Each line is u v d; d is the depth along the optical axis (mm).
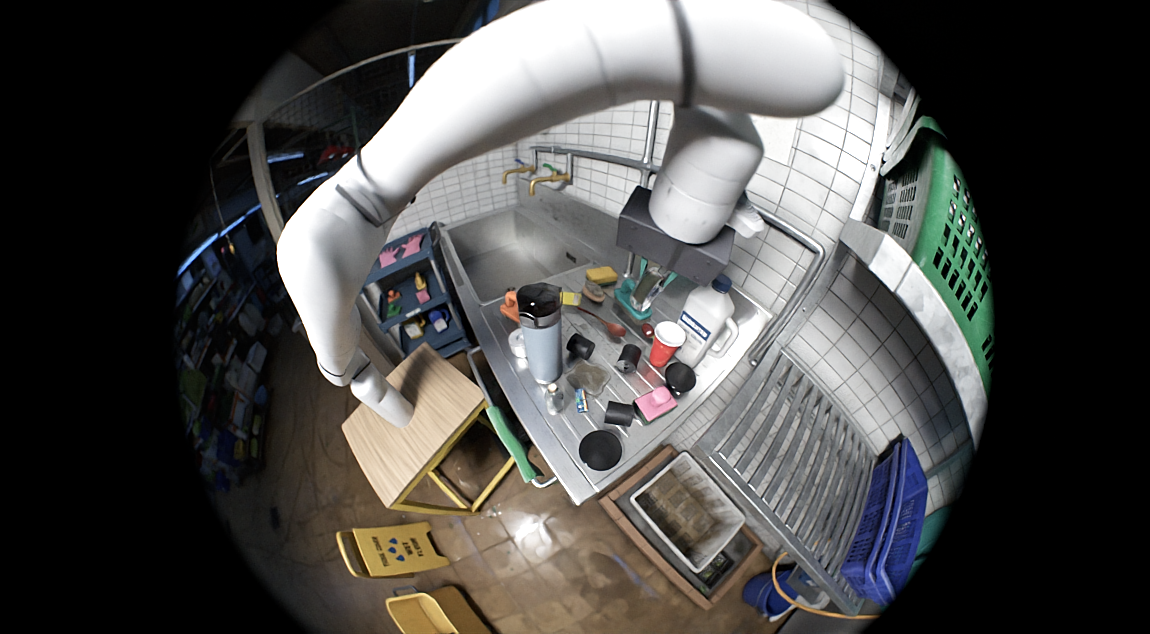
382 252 1041
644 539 817
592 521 954
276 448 660
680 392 552
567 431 489
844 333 320
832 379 370
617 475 422
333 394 1218
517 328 686
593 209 886
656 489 1028
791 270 403
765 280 476
